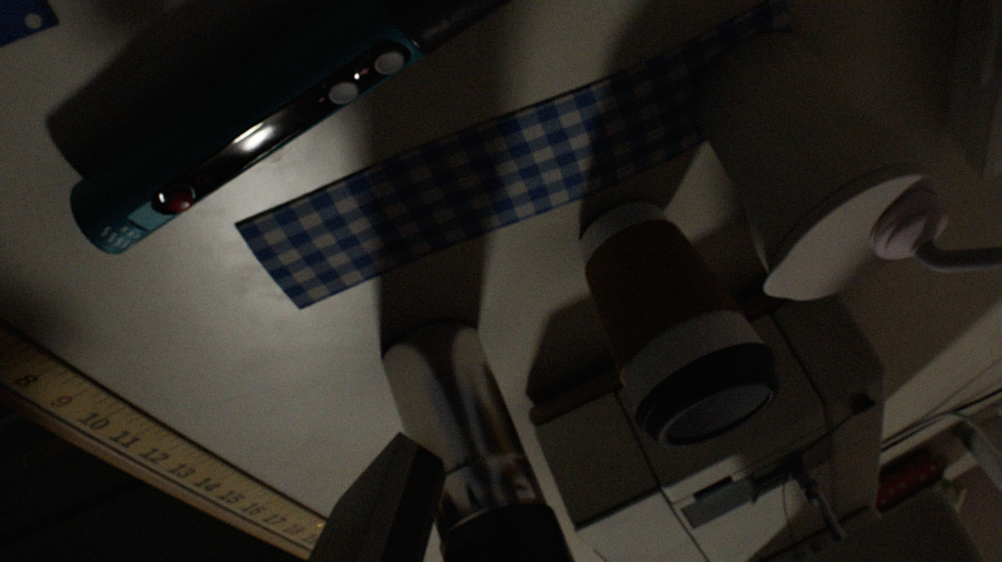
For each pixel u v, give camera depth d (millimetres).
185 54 320
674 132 439
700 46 403
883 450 941
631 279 431
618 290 434
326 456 549
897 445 961
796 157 365
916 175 351
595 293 450
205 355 442
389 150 386
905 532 472
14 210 341
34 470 1281
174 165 316
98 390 429
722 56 409
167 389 451
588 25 374
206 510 553
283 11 322
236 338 440
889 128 503
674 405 394
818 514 689
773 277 366
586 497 527
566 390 587
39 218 348
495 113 392
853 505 712
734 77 401
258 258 404
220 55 326
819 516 695
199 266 397
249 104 310
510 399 571
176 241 382
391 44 306
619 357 425
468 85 376
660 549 602
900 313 694
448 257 449
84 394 428
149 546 1160
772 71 393
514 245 460
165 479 513
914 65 470
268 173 373
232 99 312
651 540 580
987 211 626
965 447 1010
